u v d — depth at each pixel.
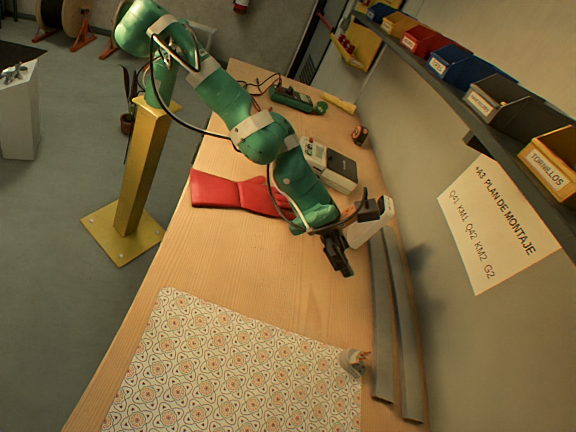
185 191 0.712
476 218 0.354
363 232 0.532
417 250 0.504
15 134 1.916
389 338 0.392
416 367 0.337
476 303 0.291
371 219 0.394
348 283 0.507
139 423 0.356
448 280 0.377
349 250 0.569
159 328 0.470
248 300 0.502
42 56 3.346
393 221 0.626
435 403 0.276
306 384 0.370
